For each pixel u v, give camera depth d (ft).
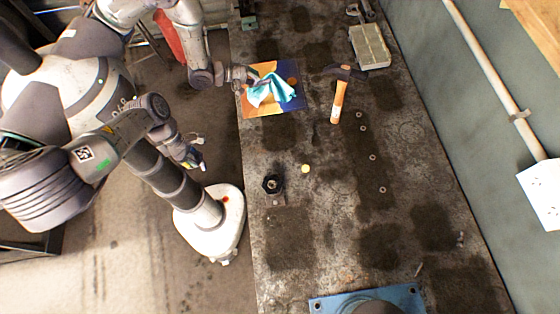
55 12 7.283
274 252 2.795
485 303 2.494
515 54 2.093
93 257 5.857
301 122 3.384
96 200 6.375
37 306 5.542
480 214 2.754
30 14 6.213
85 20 1.924
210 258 5.309
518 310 2.470
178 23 1.820
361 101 3.446
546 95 1.911
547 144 1.961
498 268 2.630
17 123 1.608
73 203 1.143
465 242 2.710
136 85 7.676
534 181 1.928
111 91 1.887
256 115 3.459
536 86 1.971
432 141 3.164
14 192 1.025
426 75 3.282
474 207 2.824
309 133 3.078
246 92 3.613
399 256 2.699
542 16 1.215
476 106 2.572
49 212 1.092
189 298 5.410
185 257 5.727
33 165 1.040
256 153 3.256
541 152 1.963
